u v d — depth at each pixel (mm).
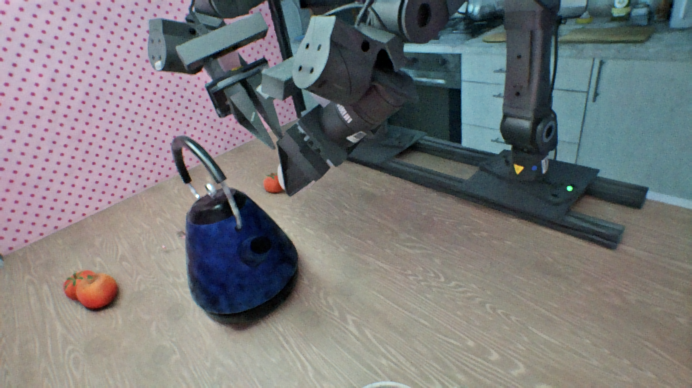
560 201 630
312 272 656
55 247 883
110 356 576
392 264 638
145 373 538
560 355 455
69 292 676
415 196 799
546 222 642
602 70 1476
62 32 847
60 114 887
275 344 541
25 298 737
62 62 862
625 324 474
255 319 571
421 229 703
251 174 1030
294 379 489
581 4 1905
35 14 808
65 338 625
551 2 520
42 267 820
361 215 775
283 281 566
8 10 779
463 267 603
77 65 883
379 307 565
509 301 533
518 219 678
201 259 526
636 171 1559
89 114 926
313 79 353
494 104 1885
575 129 1657
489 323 509
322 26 355
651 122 1440
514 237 641
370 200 817
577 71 1542
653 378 415
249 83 541
